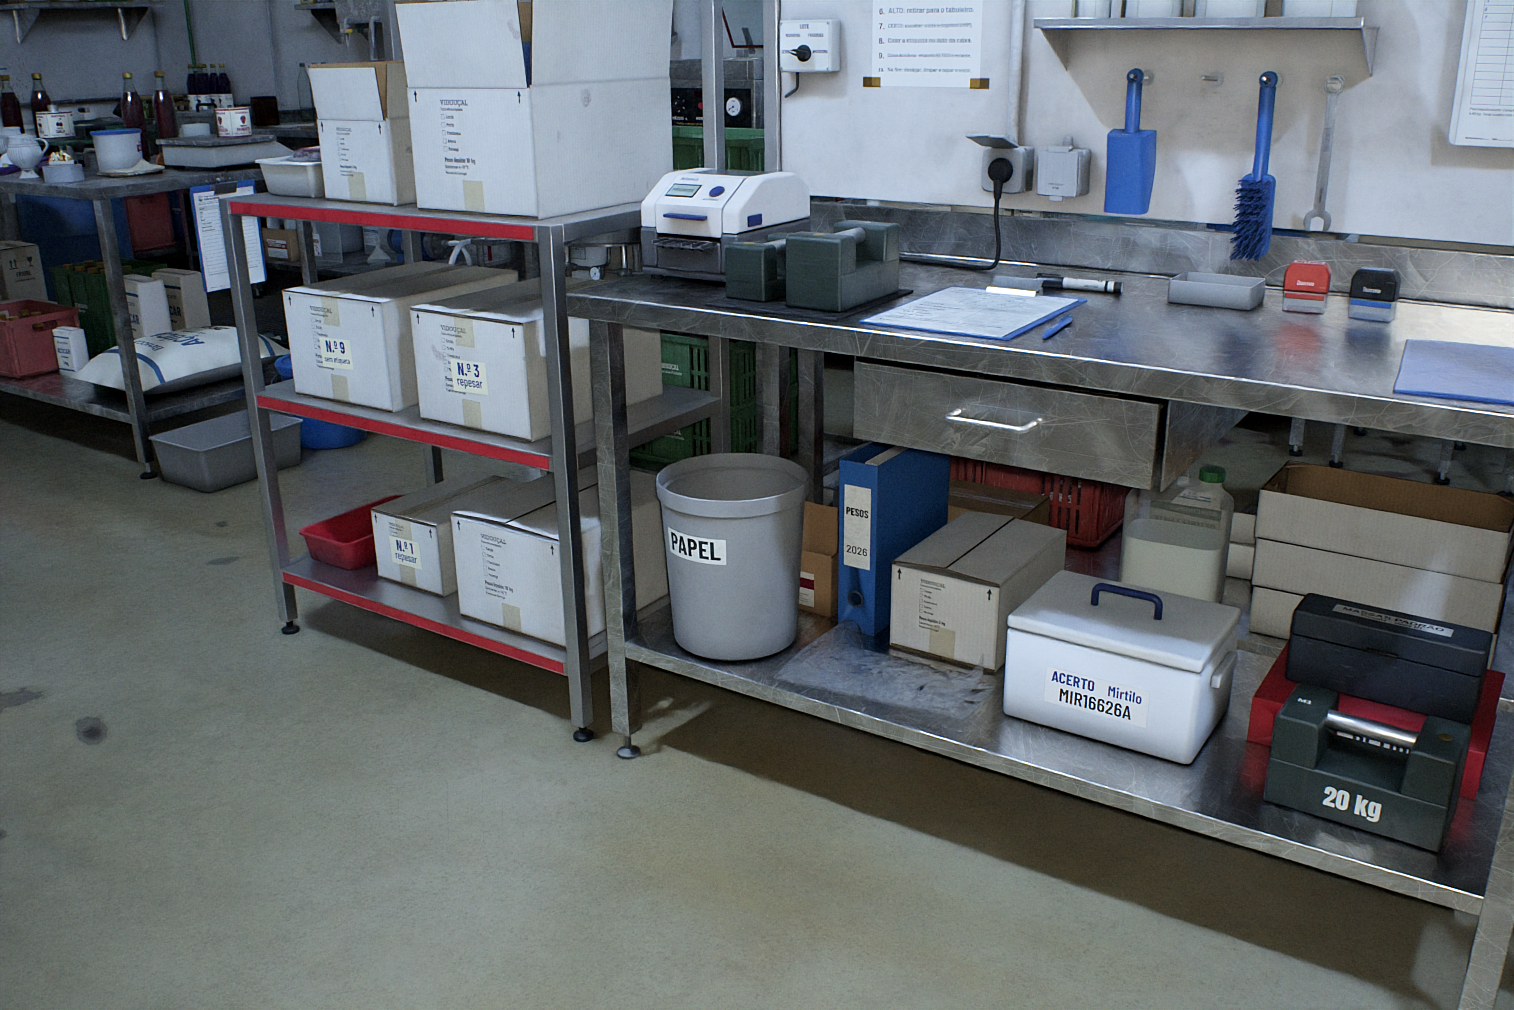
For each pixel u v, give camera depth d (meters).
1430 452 4.058
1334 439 3.910
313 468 4.049
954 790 2.291
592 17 2.206
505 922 1.963
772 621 2.228
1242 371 1.584
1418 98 1.861
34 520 3.642
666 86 2.427
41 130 4.417
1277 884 2.020
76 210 5.768
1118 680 1.922
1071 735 1.991
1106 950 1.883
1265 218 1.987
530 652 2.473
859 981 1.831
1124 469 1.685
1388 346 1.702
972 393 1.775
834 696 2.120
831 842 2.149
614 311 2.071
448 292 2.633
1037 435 1.739
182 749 2.450
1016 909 1.976
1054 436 1.726
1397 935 1.897
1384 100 1.887
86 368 4.177
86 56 7.362
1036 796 2.268
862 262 1.990
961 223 2.376
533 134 2.155
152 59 7.697
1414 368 1.583
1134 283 2.135
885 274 2.004
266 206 2.525
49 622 2.995
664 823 2.207
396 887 2.046
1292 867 2.060
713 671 2.217
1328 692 1.818
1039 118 2.185
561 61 2.173
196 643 2.883
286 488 3.873
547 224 2.150
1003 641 2.193
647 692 2.648
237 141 4.032
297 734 2.501
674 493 2.153
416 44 2.225
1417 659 1.862
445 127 2.252
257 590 3.158
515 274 2.789
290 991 1.820
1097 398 1.677
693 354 3.117
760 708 2.579
